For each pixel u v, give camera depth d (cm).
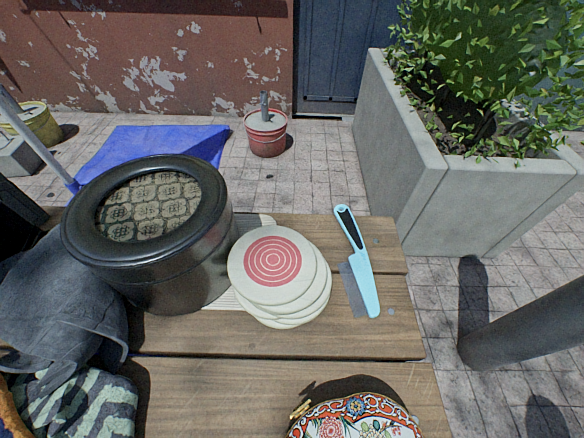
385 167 109.3
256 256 27.9
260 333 29.4
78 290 25.8
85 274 27.2
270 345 28.6
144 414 24.3
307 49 159.4
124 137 165.8
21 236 33.9
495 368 80.5
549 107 64.9
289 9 138.1
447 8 79.8
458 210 88.7
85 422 21.1
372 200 126.7
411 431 19.7
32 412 20.4
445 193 82.2
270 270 27.0
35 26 144.8
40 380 22.3
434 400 25.8
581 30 53.7
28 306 25.2
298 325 29.6
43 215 38.2
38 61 159.5
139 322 29.7
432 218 92.3
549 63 63.7
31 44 152.0
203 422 24.0
